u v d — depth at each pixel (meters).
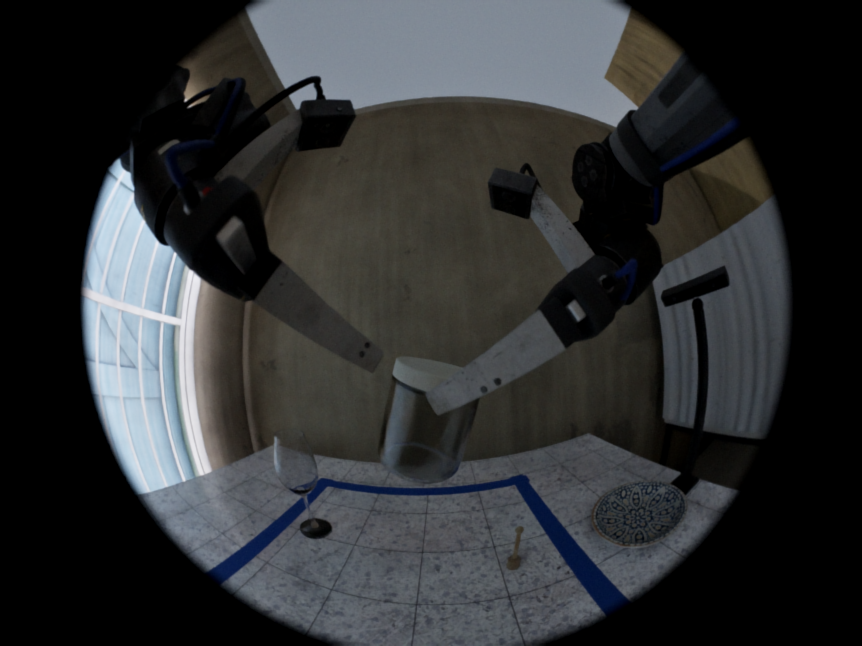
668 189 0.961
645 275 0.115
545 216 0.159
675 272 0.572
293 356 0.791
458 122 1.061
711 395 0.317
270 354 0.795
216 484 0.215
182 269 0.506
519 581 0.113
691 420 0.389
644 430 0.640
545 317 0.102
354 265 0.865
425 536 0.252
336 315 0.113
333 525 0.252
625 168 0.102
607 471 0.327
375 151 1.020
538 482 0.390
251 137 0.086
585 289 0.092
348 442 0.711
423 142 1.019
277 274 0.088
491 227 0.879
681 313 0.550
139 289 0.276
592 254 0.143
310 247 0.897
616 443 0.646
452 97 1.153
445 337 0.790
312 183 0.993
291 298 0.094
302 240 0.909
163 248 0.402
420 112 1.105
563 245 0.152
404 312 0.815
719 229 0.886
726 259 0.271
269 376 0.774
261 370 0.780
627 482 0.248
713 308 0.363
